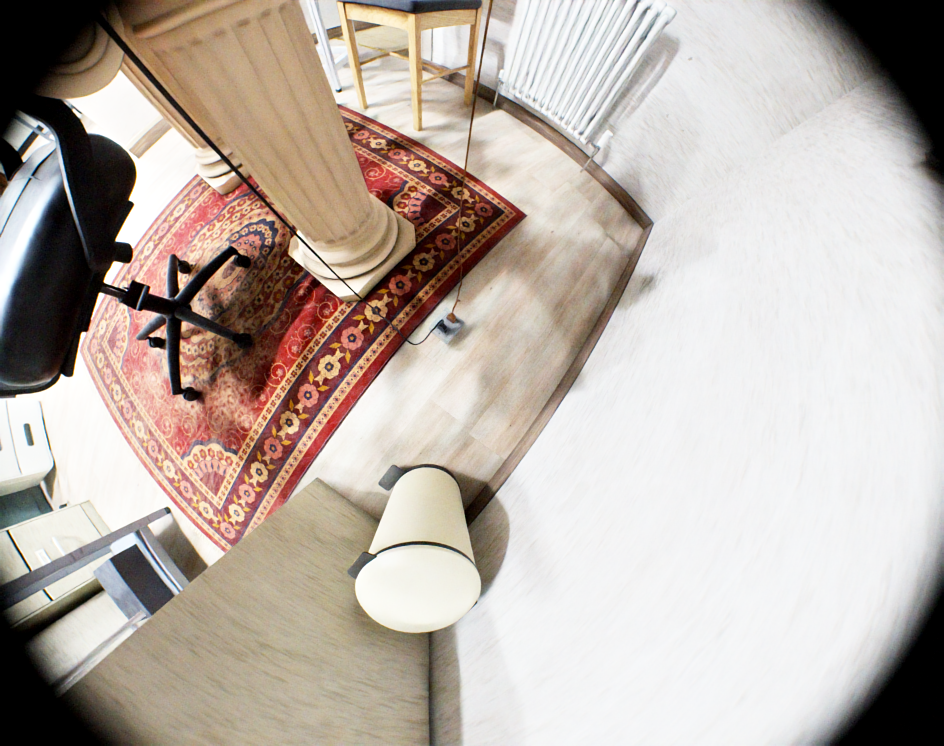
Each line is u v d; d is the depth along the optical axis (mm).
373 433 590
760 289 210
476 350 662
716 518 143
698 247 423
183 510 403
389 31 622
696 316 337
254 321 512
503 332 683
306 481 537
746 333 215
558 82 467
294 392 538
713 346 269
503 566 355
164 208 387
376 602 226
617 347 555
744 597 74
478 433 654
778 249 186
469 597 261
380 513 581
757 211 248
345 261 478
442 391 636
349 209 366
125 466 336
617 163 694
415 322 621
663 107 376
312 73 123
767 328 182
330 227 380
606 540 243
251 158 174
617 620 148
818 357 104
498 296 684
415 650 257
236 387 493
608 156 691
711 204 436
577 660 138
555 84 477
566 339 732
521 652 187
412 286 622
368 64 596
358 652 203
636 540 208
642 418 339
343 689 136
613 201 849
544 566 290
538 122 722
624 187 773
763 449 134
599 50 308
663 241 639
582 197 799
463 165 678
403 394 613
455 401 643
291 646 153
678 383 306
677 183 581
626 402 402
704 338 295
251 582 193
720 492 156
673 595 126
